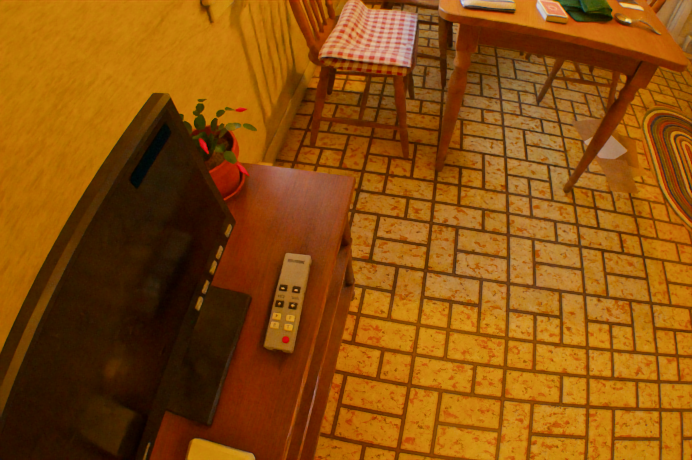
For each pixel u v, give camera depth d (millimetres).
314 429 915
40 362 258
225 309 590
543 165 1535
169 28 782
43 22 460
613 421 965
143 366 413
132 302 385
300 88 1779
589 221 1370
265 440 489
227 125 605
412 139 1647
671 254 1258
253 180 746
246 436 492
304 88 1839
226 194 711
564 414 1002
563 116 1700
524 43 954
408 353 1155
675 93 1810
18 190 486
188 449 443
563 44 917
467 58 1052
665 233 1312
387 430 1031
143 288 403
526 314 1193
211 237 554
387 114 1743
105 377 344
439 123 1695
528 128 1660
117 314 360
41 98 497
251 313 597
